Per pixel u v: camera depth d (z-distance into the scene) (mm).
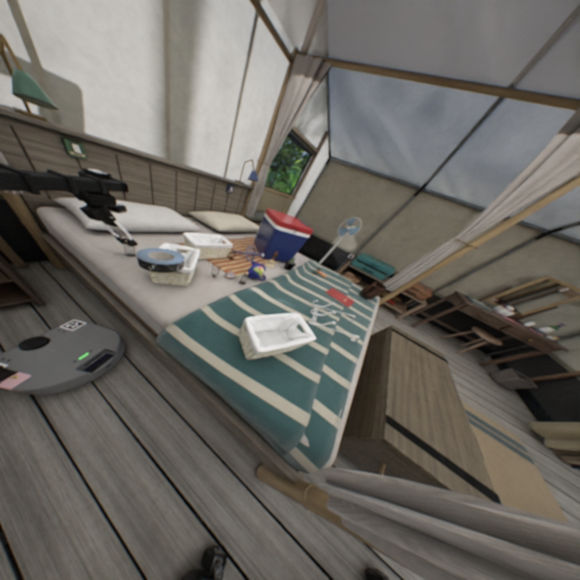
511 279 1984
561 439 1301
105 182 483
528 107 1053
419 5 622
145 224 955
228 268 1014
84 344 737
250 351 534
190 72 945
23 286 806
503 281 2027
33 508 485
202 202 1507
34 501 493
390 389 803
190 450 682
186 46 868
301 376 588
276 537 585
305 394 540
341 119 1778
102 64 762
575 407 1501
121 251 806
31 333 815
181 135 1131
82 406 678
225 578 498
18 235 988
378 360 1069
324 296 1146
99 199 522
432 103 1273
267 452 532
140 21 741
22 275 1034
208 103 1102
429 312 2611
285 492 510
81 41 693
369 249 2647
